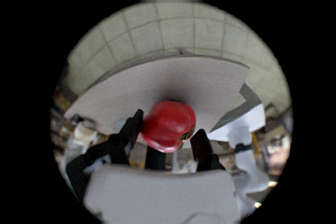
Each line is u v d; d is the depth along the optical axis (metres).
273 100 0.600
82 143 0.156
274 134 0.573
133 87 0.098
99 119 0.201
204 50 0.451
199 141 0.090
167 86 0.098
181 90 0.102
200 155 0.078
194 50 0.470
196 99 0.116
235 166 2.168
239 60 0.414
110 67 0.563
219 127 0.311
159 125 0.074
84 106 0.129
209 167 0.056
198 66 0.068
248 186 0.137
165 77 0.085
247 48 0.260
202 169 0.072
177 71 0.077
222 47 0.373
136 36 0.340
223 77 0.073
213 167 0.054
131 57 0.521
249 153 0.216
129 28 0.254
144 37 0.363
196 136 0.099
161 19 0.227
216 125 0.334
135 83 0.092
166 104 0.083
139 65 0.069
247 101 0.189
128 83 0.090
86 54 0.285
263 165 1.384
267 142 0.900
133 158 0.389
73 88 0.600
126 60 0.540
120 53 0.453
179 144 0.092
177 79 0.087
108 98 0.114
